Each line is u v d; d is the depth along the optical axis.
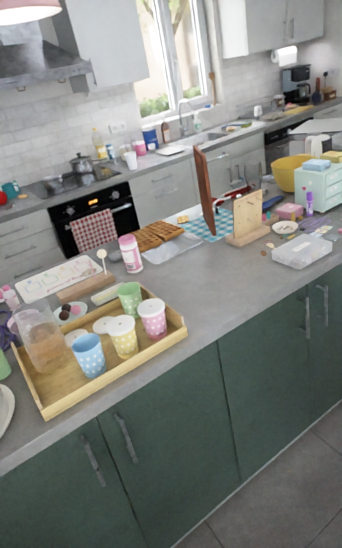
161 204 2.960
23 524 0.918
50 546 0.988
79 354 0.899
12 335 1.110
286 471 1.583
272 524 1.426
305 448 1.654
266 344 1.240
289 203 1.612
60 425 0.849
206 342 1.032
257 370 1.257
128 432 1.016
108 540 1.107
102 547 1.102
